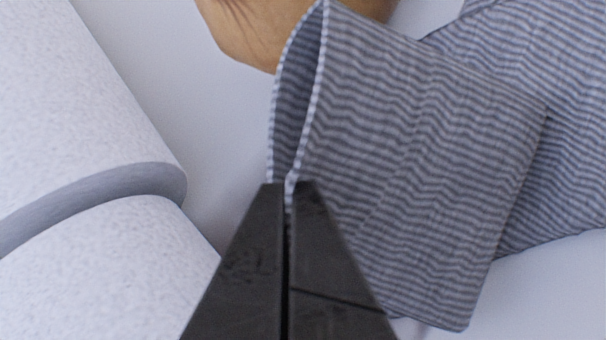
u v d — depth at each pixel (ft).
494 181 1.016
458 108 0.968
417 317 1.034
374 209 0.940
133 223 1.135
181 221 1.198
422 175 0.956
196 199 1.348
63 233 1.096
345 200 0.914
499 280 1.140
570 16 1.033
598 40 1.017
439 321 1.045
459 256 1.027
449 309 1.047
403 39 0.928
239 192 1.312
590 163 1.039
